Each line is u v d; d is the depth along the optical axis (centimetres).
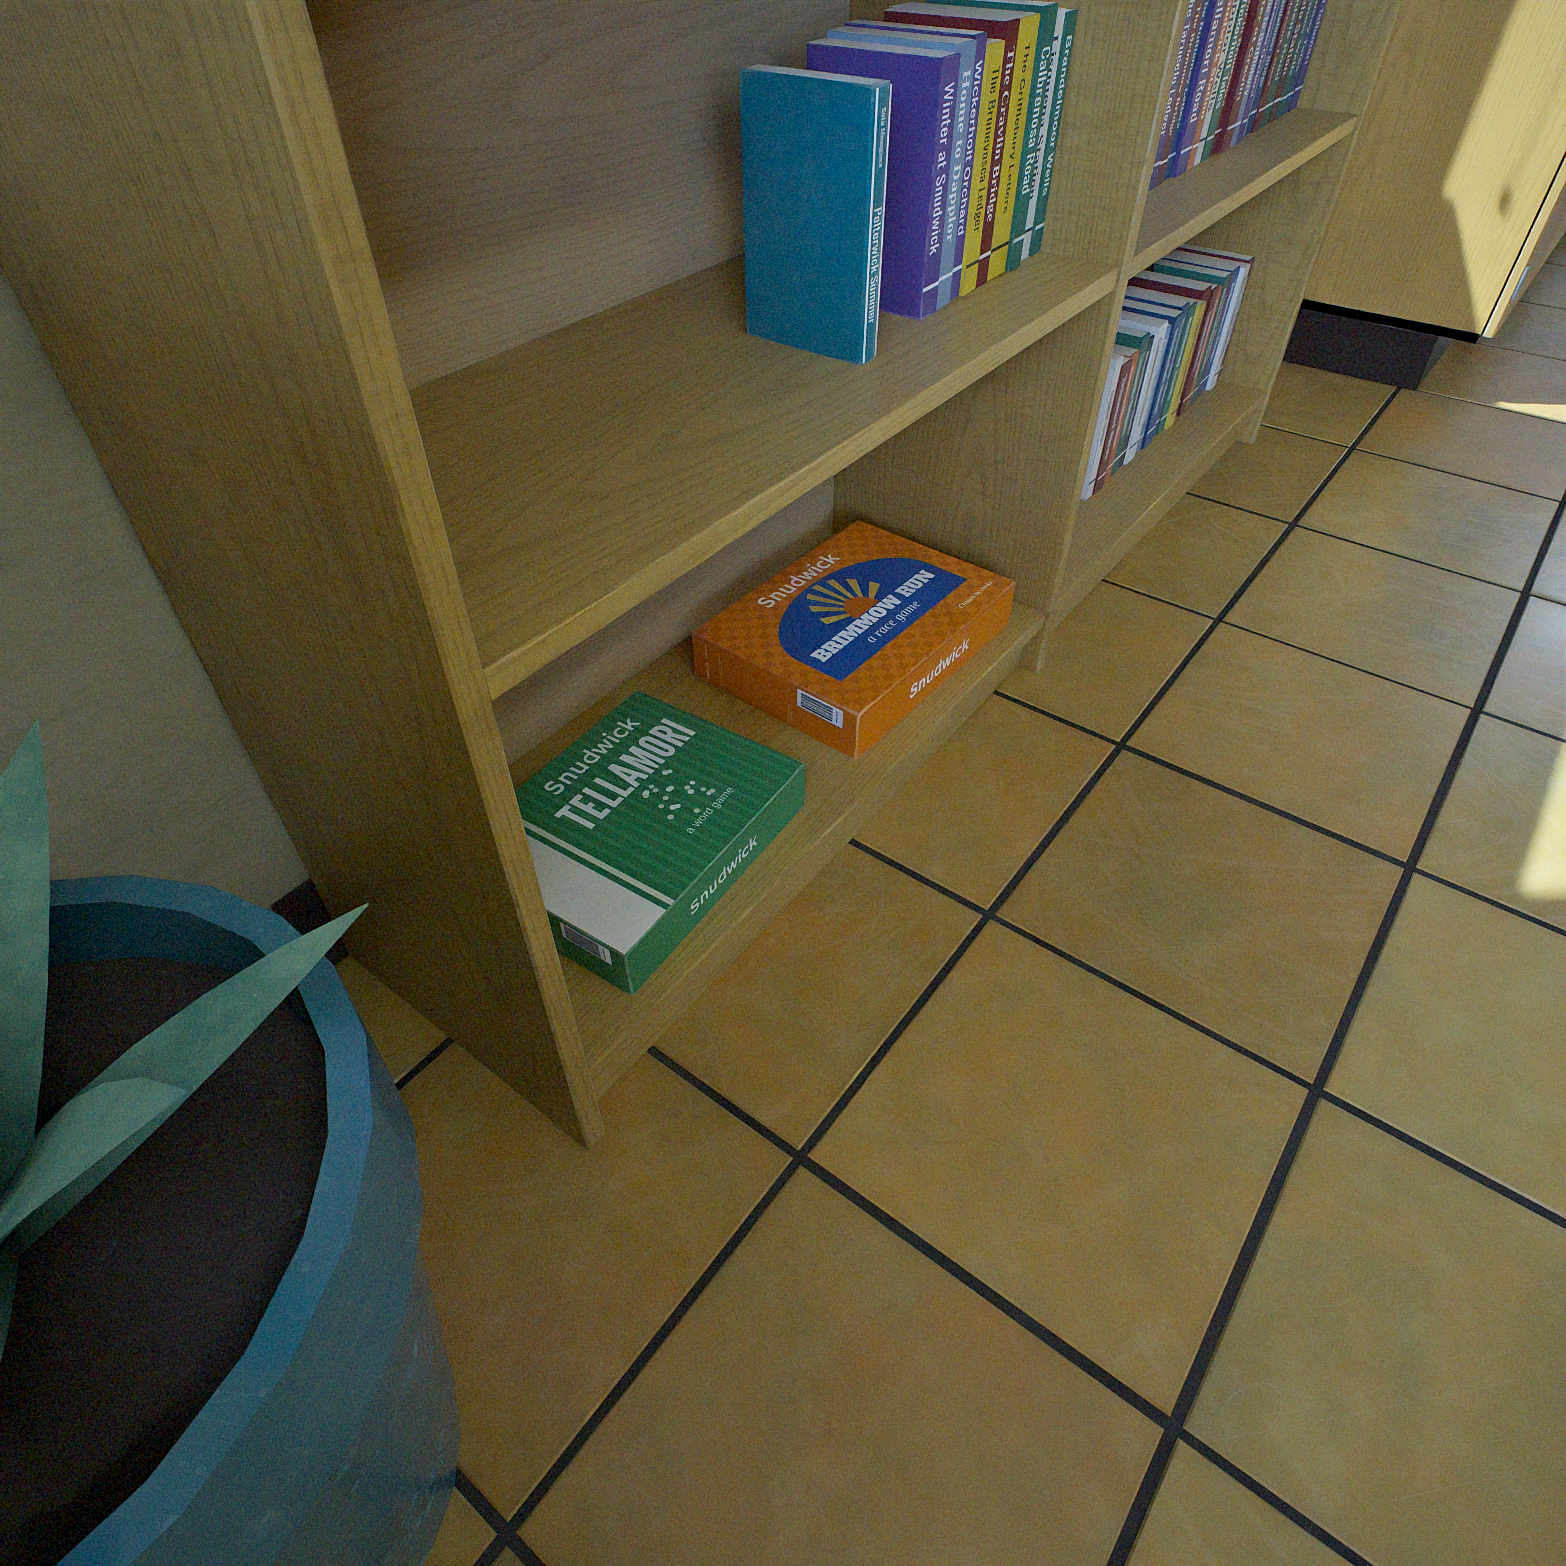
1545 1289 73.0
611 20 75.3
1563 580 139.0
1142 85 83.8
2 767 65.1
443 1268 74.9
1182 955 94.5
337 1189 38.4
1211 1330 71.4
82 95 38.7
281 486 47.3
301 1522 40.5
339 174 34.2
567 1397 68.7
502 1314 72.5
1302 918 97.5
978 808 108.7
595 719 106.1
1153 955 94.5
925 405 74.5
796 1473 65.4
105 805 71.6
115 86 37.0
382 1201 40.7
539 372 76.7
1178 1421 67.4
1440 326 175.5
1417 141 163.7
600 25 74.7
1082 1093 84.5
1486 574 140.4
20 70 40.6
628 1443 66.7
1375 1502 64.0
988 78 76.8
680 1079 85.8
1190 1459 65.7
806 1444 66.6
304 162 33.2
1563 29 146.9
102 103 38.2
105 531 64.0
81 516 62.6
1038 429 106.8
